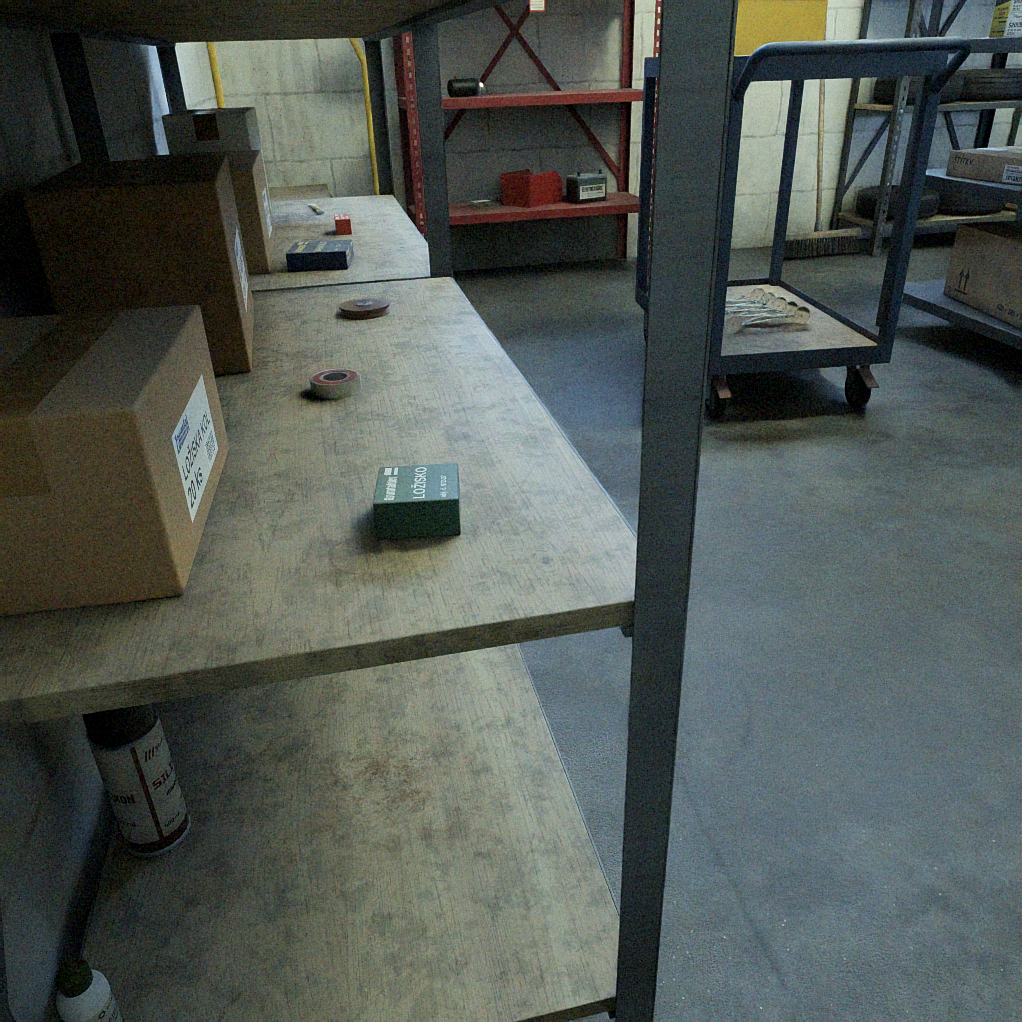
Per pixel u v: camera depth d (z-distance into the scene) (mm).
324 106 3402
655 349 441
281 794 928
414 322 1093
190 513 579
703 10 371
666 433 466
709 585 1516
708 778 1114
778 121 3841
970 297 2559
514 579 548
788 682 1278
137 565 525
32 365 554
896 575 1527
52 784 818
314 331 1070
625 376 2510
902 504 1762
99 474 494
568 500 644
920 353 2620
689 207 410
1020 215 2829
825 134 3917
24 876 732
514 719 1023
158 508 510
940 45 1700
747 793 1089
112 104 1463
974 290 2537
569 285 3524
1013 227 2511
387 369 930
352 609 524
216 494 670
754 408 2257
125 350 579
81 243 834
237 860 853
